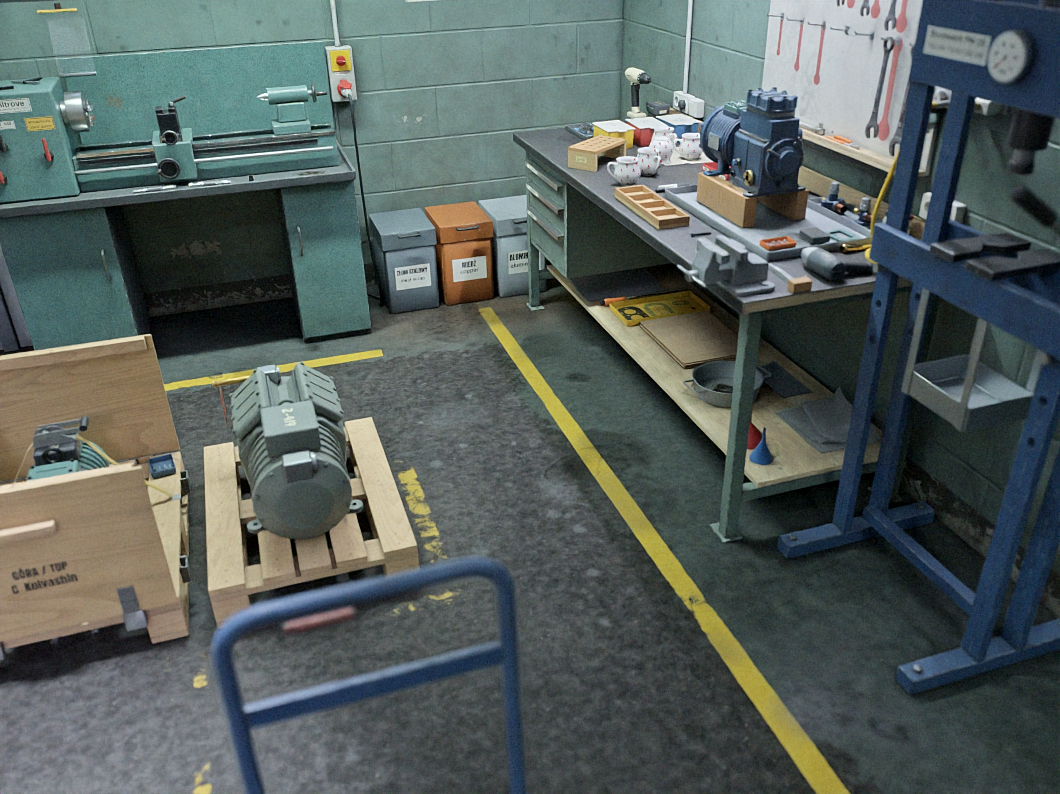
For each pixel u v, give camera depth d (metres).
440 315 4.525
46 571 2.359
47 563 2.349
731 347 3.646
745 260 2.469
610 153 3.790
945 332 2.830
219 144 3.901
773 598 2.697
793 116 2.870
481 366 4.036
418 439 3.515
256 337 4.348
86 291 3.848
